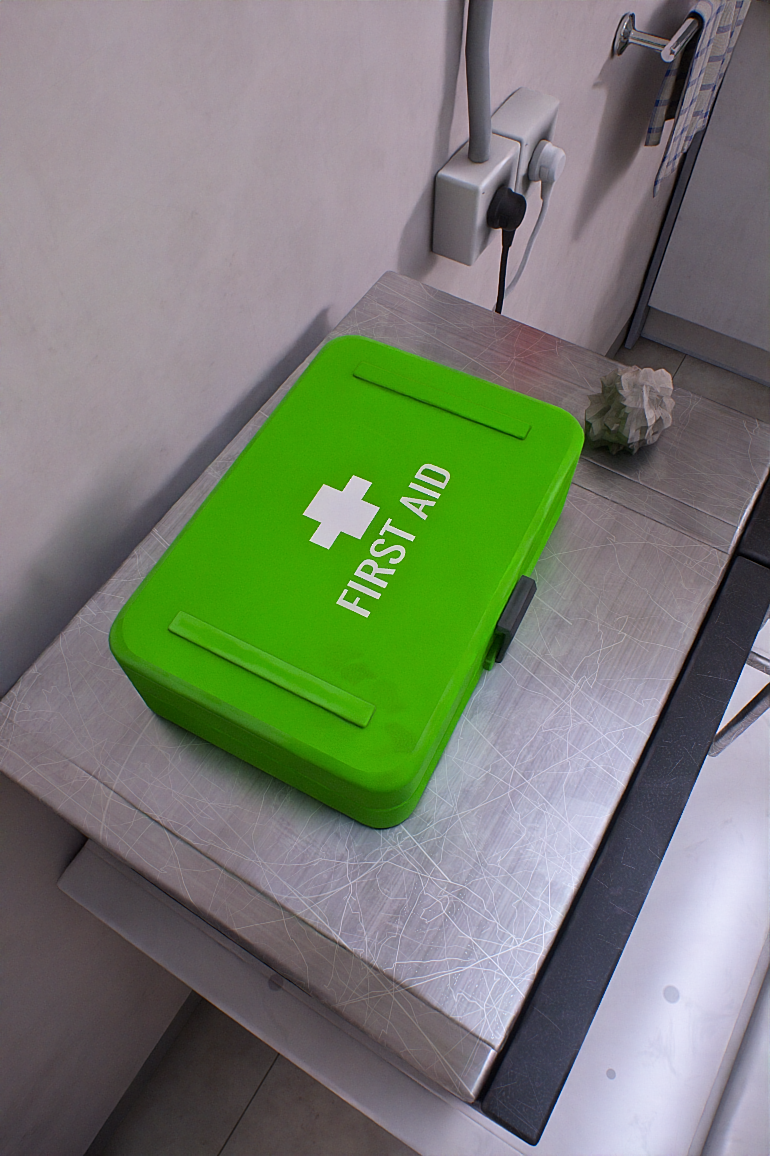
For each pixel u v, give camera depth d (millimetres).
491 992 383
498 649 446
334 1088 592
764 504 527
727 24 1078
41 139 356
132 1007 1060
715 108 1583
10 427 420
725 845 676
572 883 408
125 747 448
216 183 472
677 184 1742
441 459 453
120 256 432
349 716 374
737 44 1477
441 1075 366
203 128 442
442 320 616
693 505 526
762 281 1802
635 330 2090
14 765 443
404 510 435
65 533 499
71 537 506
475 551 421
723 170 1666
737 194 1688
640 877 410
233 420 612
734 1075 599
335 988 385
